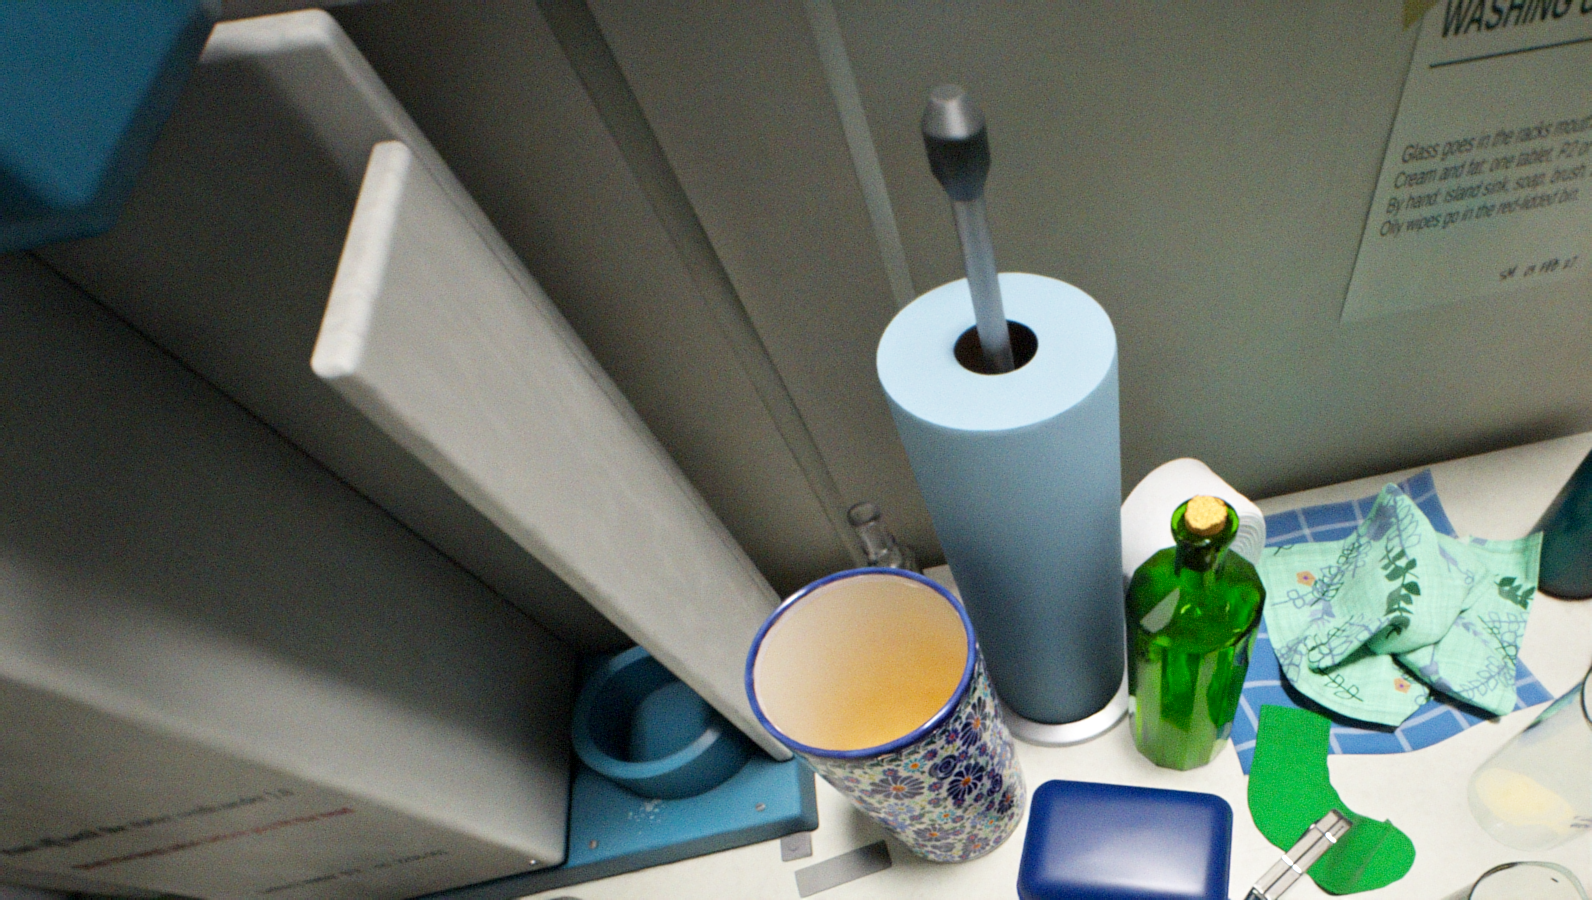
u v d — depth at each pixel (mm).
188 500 263
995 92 300
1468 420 542
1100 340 262
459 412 224
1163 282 390
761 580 452
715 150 296
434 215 235
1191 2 288
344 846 337
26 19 146
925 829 370
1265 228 376
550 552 256
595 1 251
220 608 265
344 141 227
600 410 308
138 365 258
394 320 207
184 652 251
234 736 260
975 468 262
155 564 249
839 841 447
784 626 312
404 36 249
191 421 271
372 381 195
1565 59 336
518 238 307
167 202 231
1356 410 507
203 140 220
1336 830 272
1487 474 547
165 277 247
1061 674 403
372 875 369
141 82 165
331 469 320
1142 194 348
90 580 230
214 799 282
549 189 295
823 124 296
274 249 247
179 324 260
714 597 377
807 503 470
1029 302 272
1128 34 293
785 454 433
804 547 504
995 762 359
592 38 223
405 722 330
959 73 291
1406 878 426
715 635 367
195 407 273
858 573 313
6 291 227
